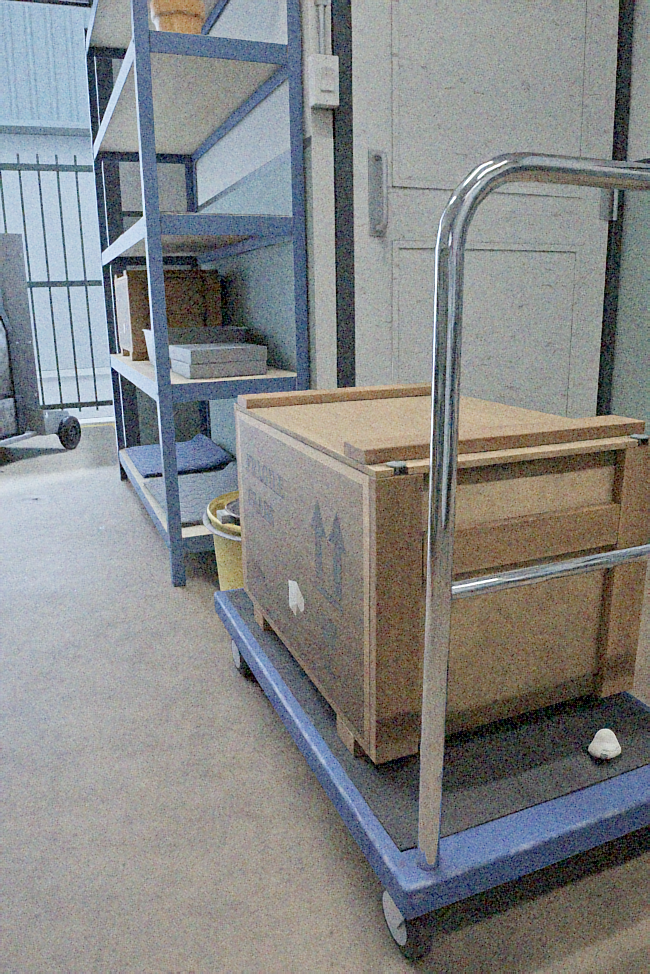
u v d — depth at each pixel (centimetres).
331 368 191.7
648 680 140.5
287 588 111.3
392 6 174.5
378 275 190.6
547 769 88.9
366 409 118.8
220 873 94.5
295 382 193.3
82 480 314.3
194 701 137.0
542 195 204.3
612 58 202.7
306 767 116.7
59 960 81.0
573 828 79.2
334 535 89.4
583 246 213.9
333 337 189.8
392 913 80.5
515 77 192.3
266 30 196.4
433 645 66.2
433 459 61.7
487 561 84.6
